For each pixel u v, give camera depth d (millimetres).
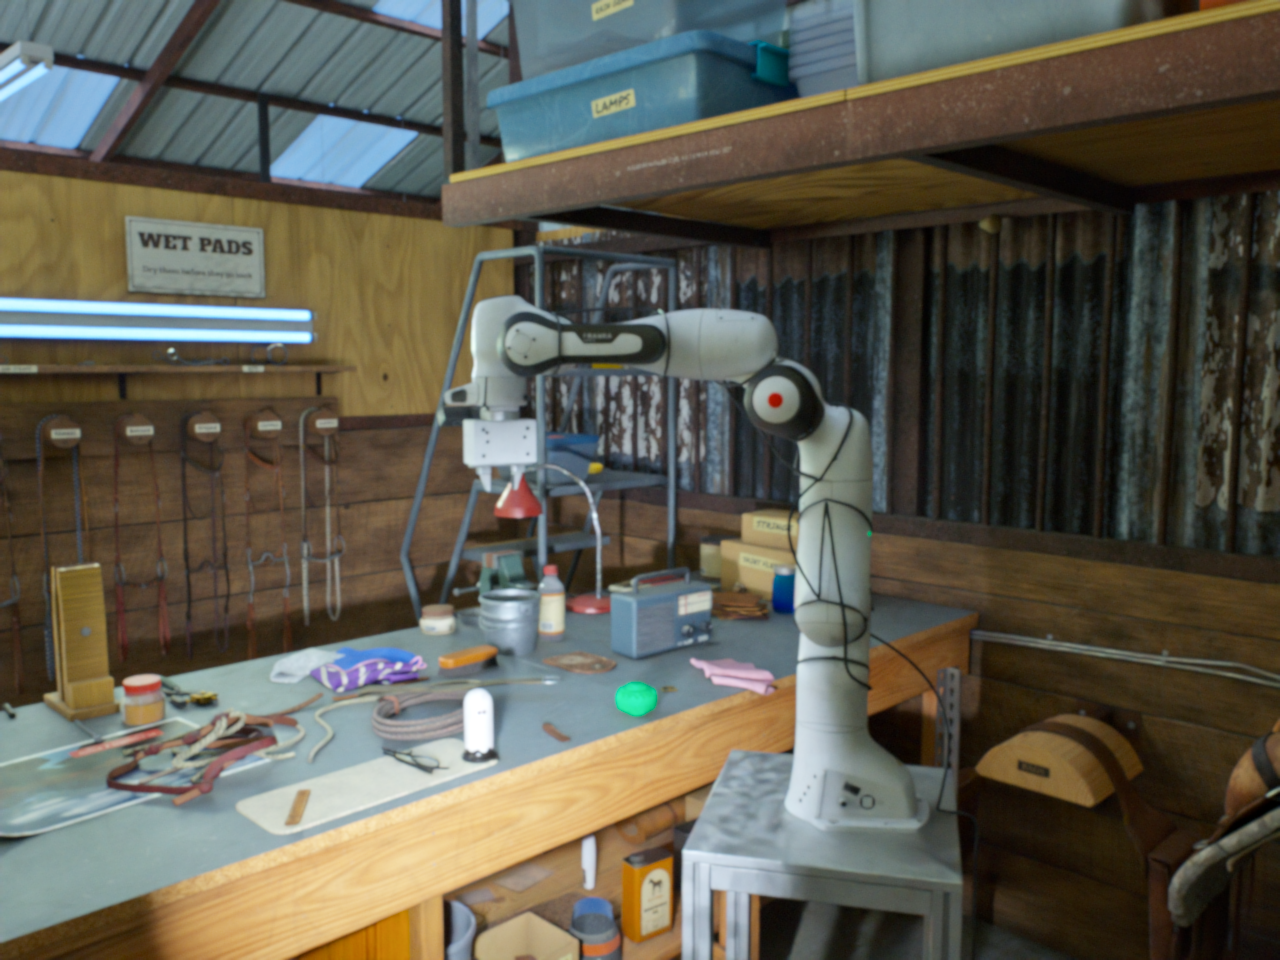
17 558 3246
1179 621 2706
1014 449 3078
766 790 1744
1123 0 1530
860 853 1518
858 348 3422
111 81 7348
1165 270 2753
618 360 1595
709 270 3830
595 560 4279
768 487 3648
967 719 3153
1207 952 2249
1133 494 2832
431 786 1787
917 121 1729
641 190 2183
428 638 2760
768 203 2966
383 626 4187
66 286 3287
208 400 3604
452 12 2612
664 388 3956
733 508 3735
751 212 3139
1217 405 2690
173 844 1569
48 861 1514
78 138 7974
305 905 1617
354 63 7804
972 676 3131
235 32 7126
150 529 3522
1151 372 2792
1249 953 2646
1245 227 2547
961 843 2865
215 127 8240
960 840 2858
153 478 3445
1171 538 2784
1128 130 2047
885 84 1763
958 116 1678
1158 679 2753
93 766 1871
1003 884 3108
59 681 2166
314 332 3885
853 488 1576
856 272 3399
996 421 3107
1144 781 2798
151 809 1693
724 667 2456
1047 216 2956
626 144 2198
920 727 3268
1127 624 2799
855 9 1838
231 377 3678
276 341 3702
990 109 1640
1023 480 3049
